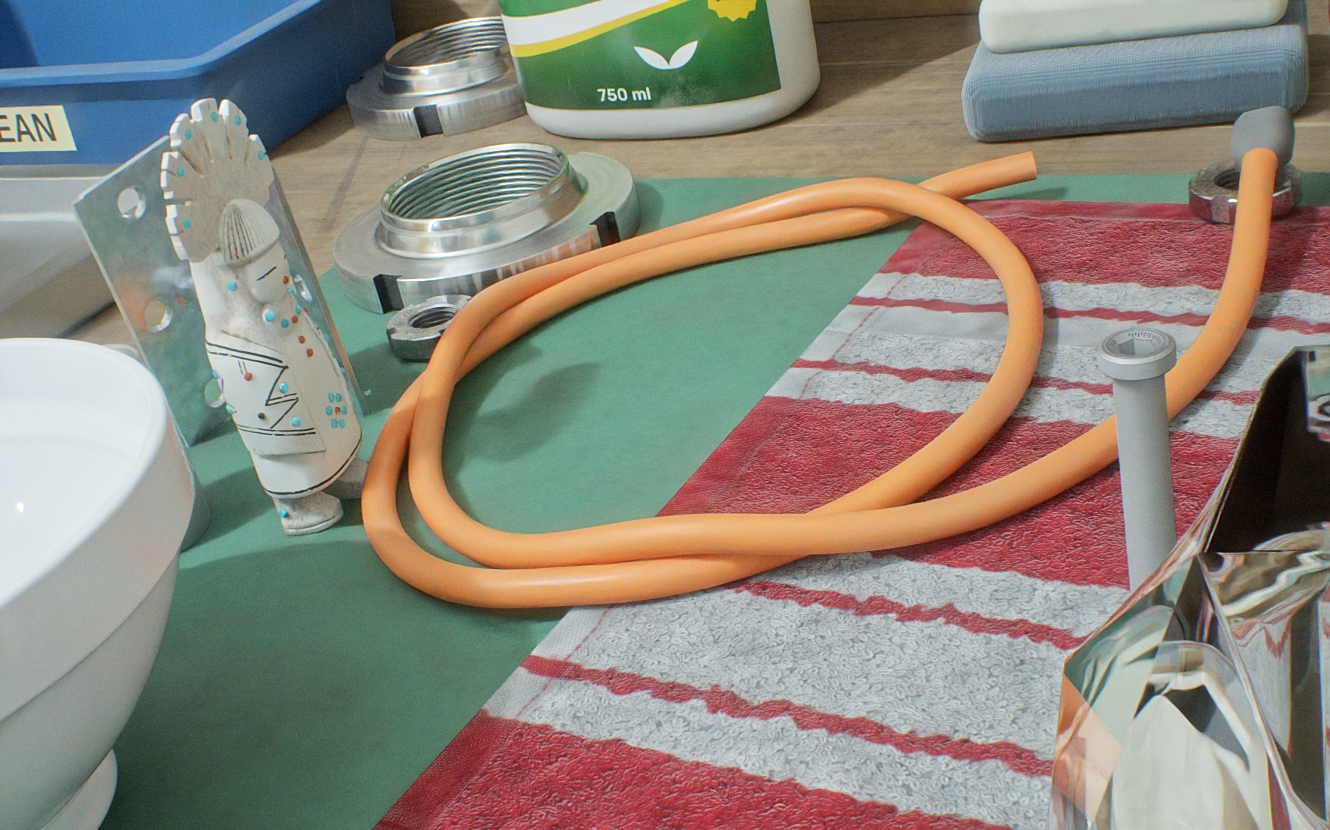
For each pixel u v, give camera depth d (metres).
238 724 0.346
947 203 0.460
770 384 0.423
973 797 0.279
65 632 0.266
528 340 0.474
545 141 0.629
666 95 0.589
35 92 0.690
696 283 0.484
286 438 0.389
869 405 0.396
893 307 0.436
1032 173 0.475
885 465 0.372
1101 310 0.412
